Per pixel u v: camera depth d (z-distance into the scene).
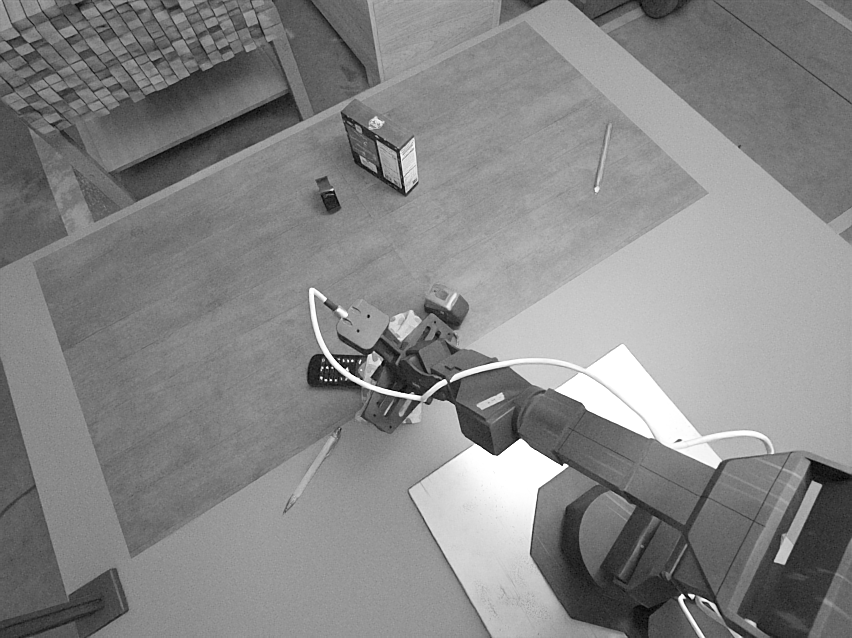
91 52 1.144
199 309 0.773
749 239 0.793
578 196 0.836
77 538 0.646
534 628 0.580
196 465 0.678
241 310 0.770
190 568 0.628
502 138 0.892
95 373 0.736
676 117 0.899
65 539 0.646
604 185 0.843
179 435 0.695
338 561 0.626
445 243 0.807
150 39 1.192
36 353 0.753
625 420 0.673
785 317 0.738
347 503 0.653
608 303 0.756
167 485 0.669
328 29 2.098
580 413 0.348
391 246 0.808
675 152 0.868
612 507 0.556
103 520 0.654
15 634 0.480
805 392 0.692
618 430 0.323
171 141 1.644
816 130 1.798
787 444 0.665
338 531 0.640
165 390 0.722
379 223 0.827
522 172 0.860
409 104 0.932
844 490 0.238
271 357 0.738
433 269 0.789
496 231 0.813
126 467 0.680
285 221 0.834
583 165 0.862
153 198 0.864
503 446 0.371
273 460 0.677
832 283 0.758
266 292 0.782
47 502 0.665
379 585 0.613
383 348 0.505
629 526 0.533
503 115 0.913
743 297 0.753
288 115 1.909
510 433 0.373
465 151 0.882
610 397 0.687
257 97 1.712
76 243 0.830
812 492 0.640
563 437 0.342
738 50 1.972
